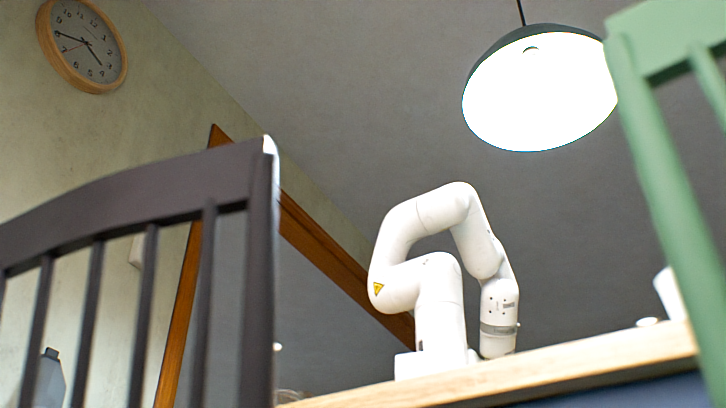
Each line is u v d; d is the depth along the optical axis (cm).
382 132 280.7
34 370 60.3
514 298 130.2
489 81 164.8
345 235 322.3
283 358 465.2
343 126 277.5
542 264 367.1
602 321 423.3
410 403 76.2
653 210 43.1
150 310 57.7
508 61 164.2
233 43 242.1
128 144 199.9
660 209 42.4
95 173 184.0
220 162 62.7
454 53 246.6
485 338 132.9
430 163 297.1
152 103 216.2
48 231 67.0
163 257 199.1
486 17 233.7
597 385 70.5
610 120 275.9
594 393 70.6
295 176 292.8
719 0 46.7
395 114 272.1
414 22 235.2
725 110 42.9
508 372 72.4
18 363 146.2
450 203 121.1
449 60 249.3
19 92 168.5
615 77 48.5
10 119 163.5
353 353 459.4
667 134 45.0
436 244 350.1
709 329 37.8
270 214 57.1
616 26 51.6
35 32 179.3
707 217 332.3
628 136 46.4
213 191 60.5
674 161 43.7
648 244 351.7
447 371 76.2
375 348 453.1
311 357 464.2
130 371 55.0
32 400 59.3
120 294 179.2
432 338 98.6
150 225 61.3
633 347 67.3
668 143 44.5
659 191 42.9
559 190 313.7
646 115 45.7
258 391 48.7
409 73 254.3
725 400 35.9
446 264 106.3
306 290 388.3
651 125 45.2
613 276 378.2
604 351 68.6
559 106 168.7
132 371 54.8
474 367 74.8
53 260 65.8
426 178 305.7
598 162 297.5
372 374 489.3
